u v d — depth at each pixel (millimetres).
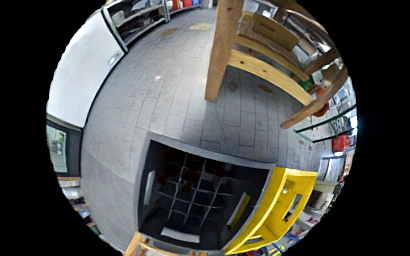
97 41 215
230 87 557
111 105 522
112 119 495
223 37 209
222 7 112
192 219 284
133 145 459
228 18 144
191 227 225
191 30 780
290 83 260
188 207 310
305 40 806
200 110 515
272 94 560
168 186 352
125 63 641
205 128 492
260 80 586
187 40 702
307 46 937
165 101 527
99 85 520
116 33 357
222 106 523
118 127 482
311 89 422
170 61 614
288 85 273
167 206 273
